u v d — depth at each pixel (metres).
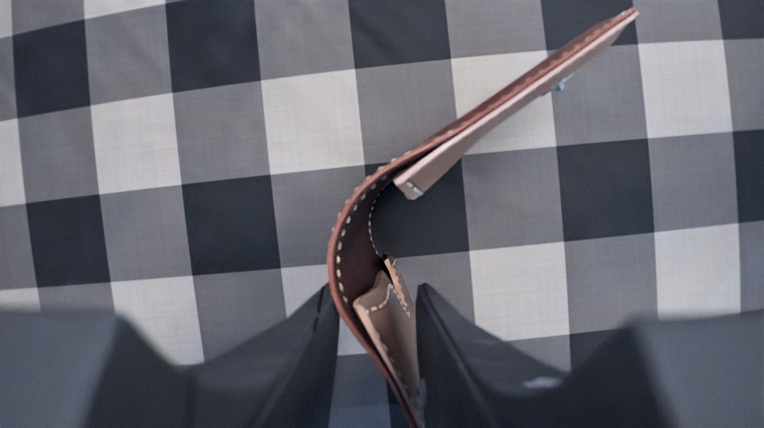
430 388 0.114
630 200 0.228
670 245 0.229
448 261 0.234
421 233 0.234
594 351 0.234
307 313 0.109
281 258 0.238
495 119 0.127
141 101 0.237
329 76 0.232
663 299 0.230
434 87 0.230
